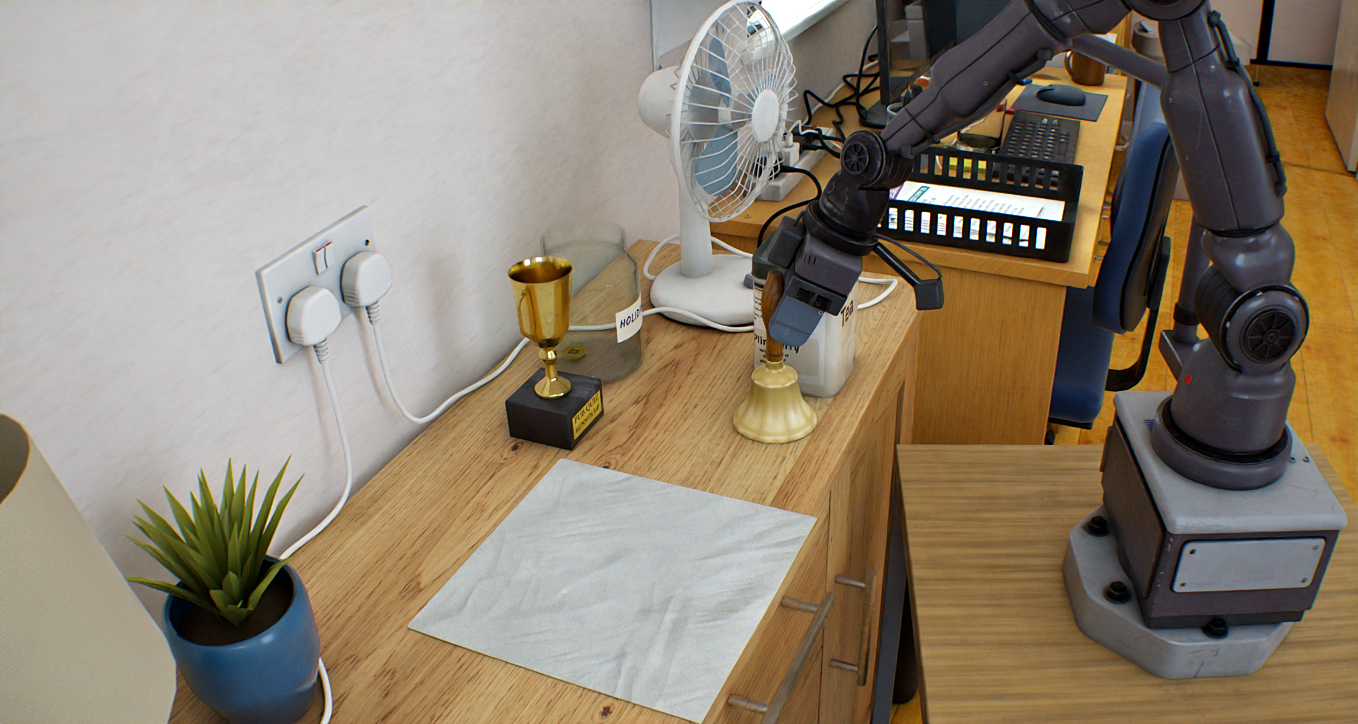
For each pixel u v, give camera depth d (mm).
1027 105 2170
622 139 1433
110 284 723
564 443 1054
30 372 668
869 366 1172
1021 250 1532
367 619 857
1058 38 785
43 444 687
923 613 1019
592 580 891
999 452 1240
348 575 905
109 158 700
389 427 1075
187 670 701
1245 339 817
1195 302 882
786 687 877
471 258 1159
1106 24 752
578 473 1023
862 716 1583
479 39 1093
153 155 738
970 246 1560
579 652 820
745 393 1135
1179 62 748
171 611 725
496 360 1244
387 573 907
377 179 988
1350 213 3574
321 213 926
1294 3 4799
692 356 1205
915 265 1608
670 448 1054
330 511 1008
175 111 748
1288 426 947
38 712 437
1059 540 1099
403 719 764
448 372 1157
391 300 1043
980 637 986
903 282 1344
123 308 738
